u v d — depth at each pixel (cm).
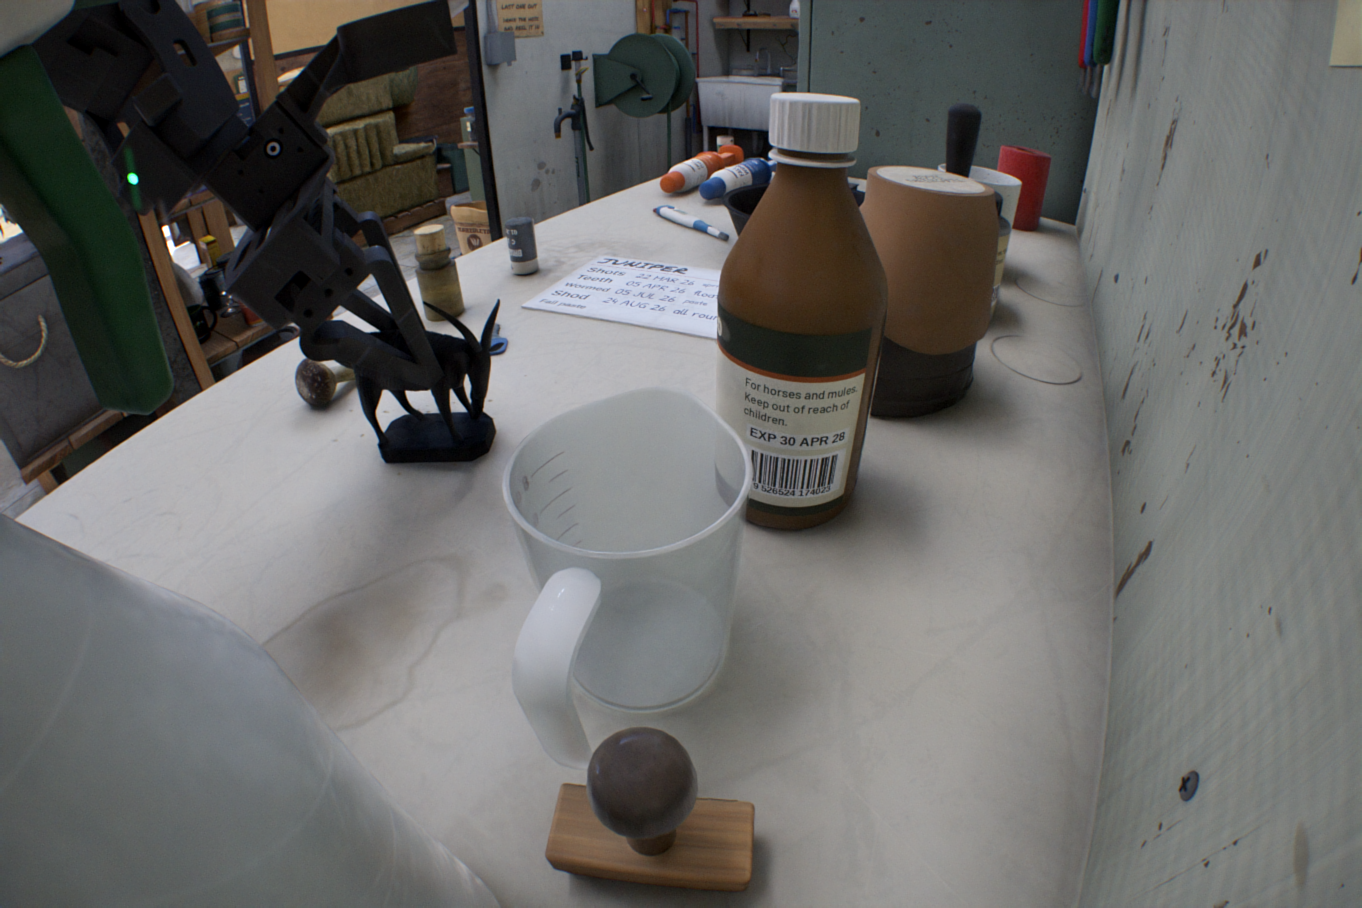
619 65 280.1
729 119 371.7
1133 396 28.0
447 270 44.5
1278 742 7.8
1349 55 7.7
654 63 273.4
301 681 20.3
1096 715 18.3
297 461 31.9
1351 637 6.6
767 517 26.5
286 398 37.8
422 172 394.6
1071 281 53.8
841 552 25.9
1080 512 27.1
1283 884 5.6
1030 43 65.4
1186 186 23.2
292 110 19.2
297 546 26.3
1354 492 7.7
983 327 31.3
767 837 16.2
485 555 26.1
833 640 22.2
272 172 20.2
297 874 5.5
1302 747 6.9
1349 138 8.4
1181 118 24.5
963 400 35.6
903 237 28.3
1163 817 11.0
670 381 37.7
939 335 30.1
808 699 20.2
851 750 18.5
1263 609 10.3
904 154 84.5
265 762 5.8
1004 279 53.0
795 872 15.3
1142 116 35.0
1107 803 14.6
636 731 12.5
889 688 20.3
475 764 18.2
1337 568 7.7
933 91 76.8
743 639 22.4
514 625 23.1
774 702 20.2
